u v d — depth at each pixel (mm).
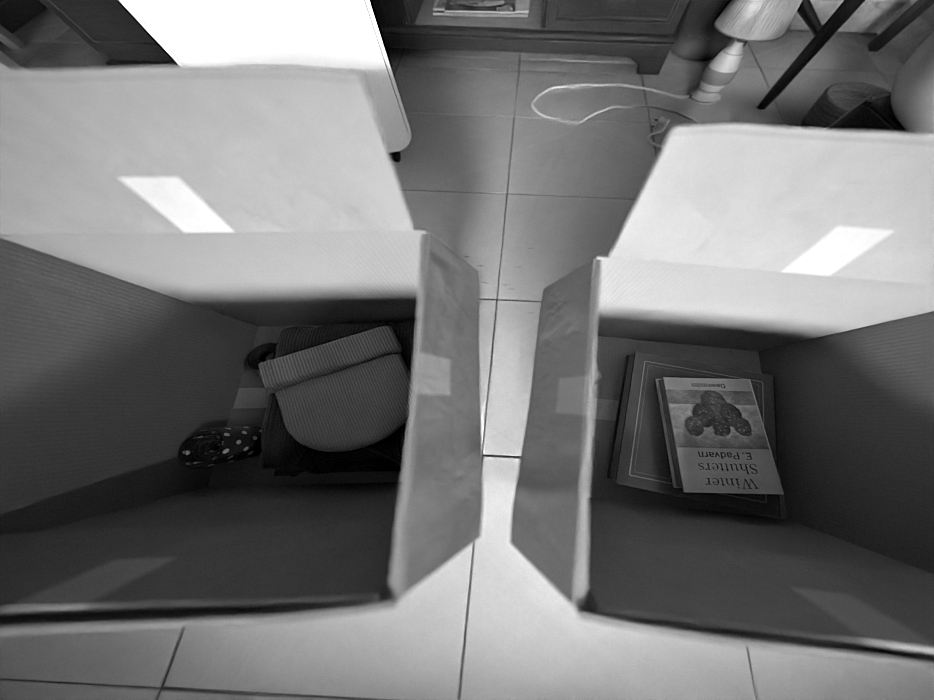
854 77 928
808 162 204
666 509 442
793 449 463
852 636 185
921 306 327
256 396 518
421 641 400
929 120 410
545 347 327
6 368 279
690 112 852
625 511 415
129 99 183
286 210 256
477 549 440
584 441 227
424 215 692
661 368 504
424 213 695
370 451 434
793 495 451
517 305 601
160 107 187
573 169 757
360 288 416
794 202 229
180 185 234
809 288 319
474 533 246
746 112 854
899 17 912
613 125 826
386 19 825
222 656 393
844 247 258
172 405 420
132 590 182
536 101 866
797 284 313
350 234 288
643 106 855
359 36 499
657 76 921
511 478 478
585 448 224
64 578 196
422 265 263
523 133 809
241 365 531
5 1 964
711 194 230
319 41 492
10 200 242
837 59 968
